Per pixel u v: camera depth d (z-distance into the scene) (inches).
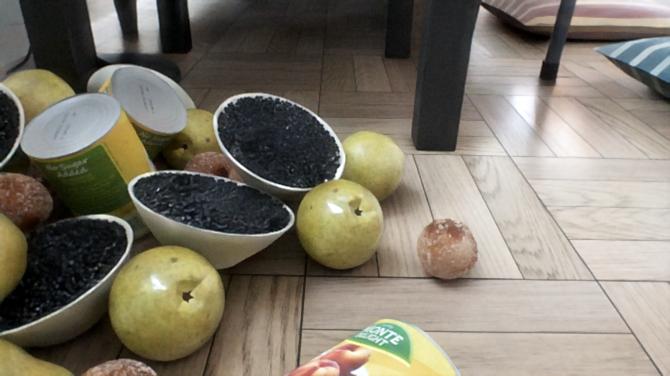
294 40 43.04
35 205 13.83
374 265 16.01
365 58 38.29
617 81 34.57
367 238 14.45
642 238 17.65
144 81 18.21
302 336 13.28
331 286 15.08
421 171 21.86
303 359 12.60
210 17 51.37
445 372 8.86
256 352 12.77
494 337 13.38
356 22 50.54
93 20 49.13
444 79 21.96
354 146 17.94
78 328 12.14
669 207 19.59
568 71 36.47
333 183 15.05
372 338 9.42
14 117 16.34
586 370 12.45
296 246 16.82
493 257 16.51
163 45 38.01
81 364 12.29
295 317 13.90
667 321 14.01
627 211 19.25
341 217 14.20
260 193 16.13
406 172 21.74
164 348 11.30
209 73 34.03
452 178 21.34
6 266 10.62
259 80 32.86
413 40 44.02
